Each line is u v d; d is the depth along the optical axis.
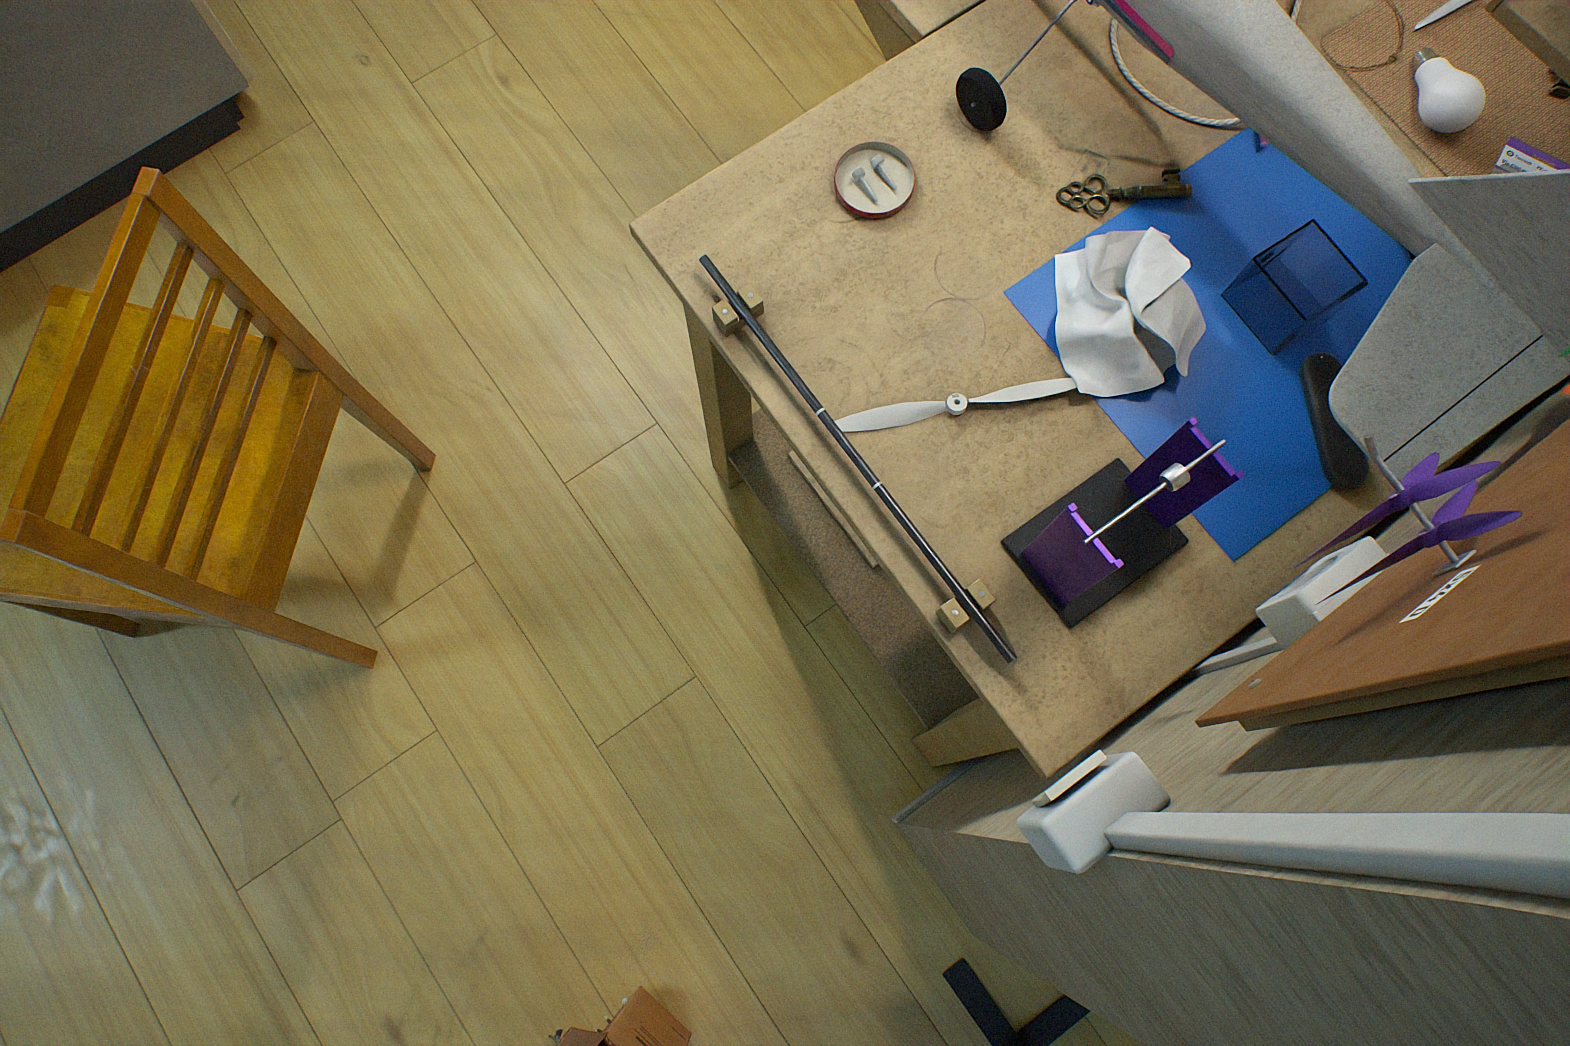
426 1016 1.632
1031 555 0.975
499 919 1.670
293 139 2.044
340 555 1.826
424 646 1.784
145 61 1.800
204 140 2.019
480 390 1.906
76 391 0.978
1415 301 0.859
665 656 1.779
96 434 1.425
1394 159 0.883
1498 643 0.359
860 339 1.065
